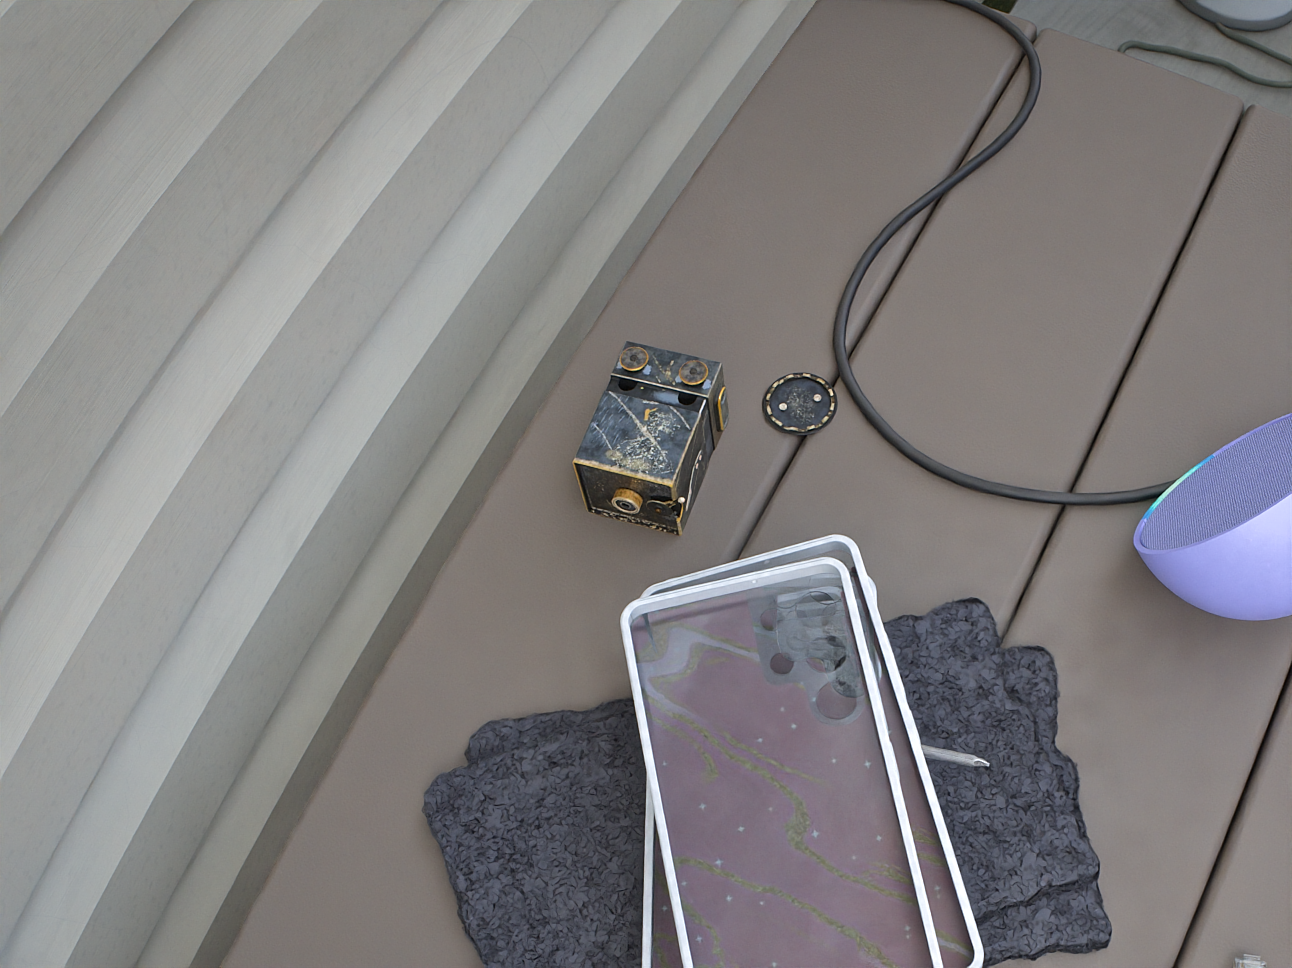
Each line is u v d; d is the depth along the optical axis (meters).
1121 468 0.641
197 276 0.535
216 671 0.681
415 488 0.806
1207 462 0.622
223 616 0.674
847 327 0.662
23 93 0.402
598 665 0.618
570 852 0.583
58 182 0.450
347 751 0.610
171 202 0.498
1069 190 0.683
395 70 0.603
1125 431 0.646
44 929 0.632
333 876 0.596
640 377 0.609
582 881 0.580
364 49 0.559
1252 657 0.616
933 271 0.670
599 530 0.635
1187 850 0.595
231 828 0.765
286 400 0.635
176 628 0.632
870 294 0.667
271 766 0.778
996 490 0.632
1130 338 0.660
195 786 0.702
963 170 0.680
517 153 0.736
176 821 0.697
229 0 0.480
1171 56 1.432
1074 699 0.612
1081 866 0.581
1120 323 0.662
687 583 0.570
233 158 0.519
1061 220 0.678
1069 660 0.617
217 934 0.782
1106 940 0.581
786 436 0.646
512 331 0.831
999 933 0.580
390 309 0.700
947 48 0.710
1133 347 0.662
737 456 0.644
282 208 0.581
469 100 0.654
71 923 0.646
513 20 0.652
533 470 0.644
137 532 0.576
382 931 0.589
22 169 0.419
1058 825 0.584
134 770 0.654
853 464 0.642
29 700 0.554
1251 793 0.602
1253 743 0.607
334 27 0.533
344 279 0.633
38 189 0.444
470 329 0.765
